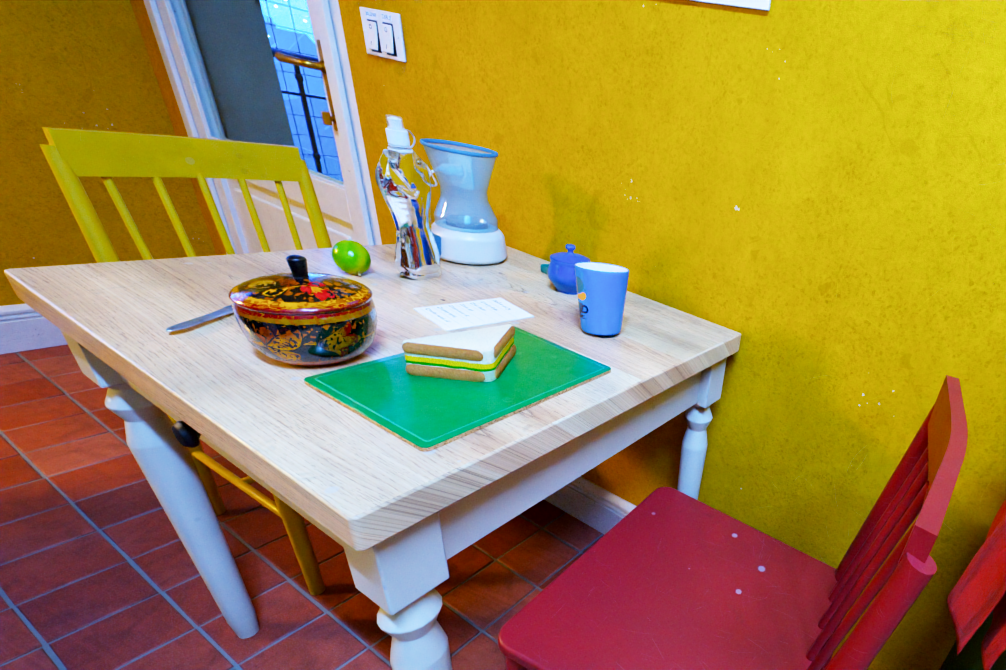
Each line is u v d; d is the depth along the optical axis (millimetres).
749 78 838
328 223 1588
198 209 1918
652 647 695
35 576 1045
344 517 416
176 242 1897
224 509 1273
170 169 1007
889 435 959
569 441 634
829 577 880
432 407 562
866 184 816
